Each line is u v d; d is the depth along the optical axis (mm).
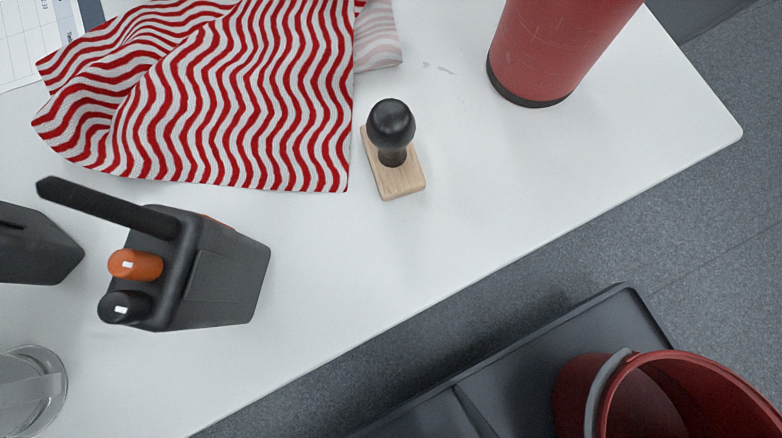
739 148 1101
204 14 354
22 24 355
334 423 957
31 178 323
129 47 320
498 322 1005
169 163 320
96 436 279
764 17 1193
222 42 340
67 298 301
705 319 1000
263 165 322
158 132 316
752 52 1167
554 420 810
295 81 326
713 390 659
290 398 971
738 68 1156
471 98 334
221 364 289
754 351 981
